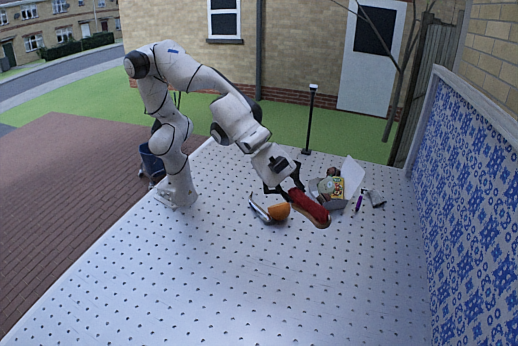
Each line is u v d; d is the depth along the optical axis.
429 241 0.906
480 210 0.586
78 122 4.346
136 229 1.048
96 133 3.900
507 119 0.472
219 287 0.836
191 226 1.077
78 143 3.613
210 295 0.819
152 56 0.774
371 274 0.866
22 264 1.724
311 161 1.520
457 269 0.630
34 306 0.686
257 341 0.678
